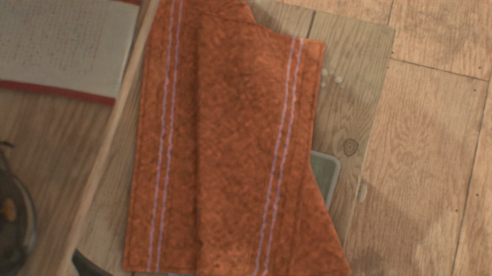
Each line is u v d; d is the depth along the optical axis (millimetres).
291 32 1104
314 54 1086
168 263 1002
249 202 1010
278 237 990
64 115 655
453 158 1901
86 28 676
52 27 678
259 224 1000
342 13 2039
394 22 2023
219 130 1042
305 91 1069
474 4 2028
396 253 1835
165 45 1103
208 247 994
